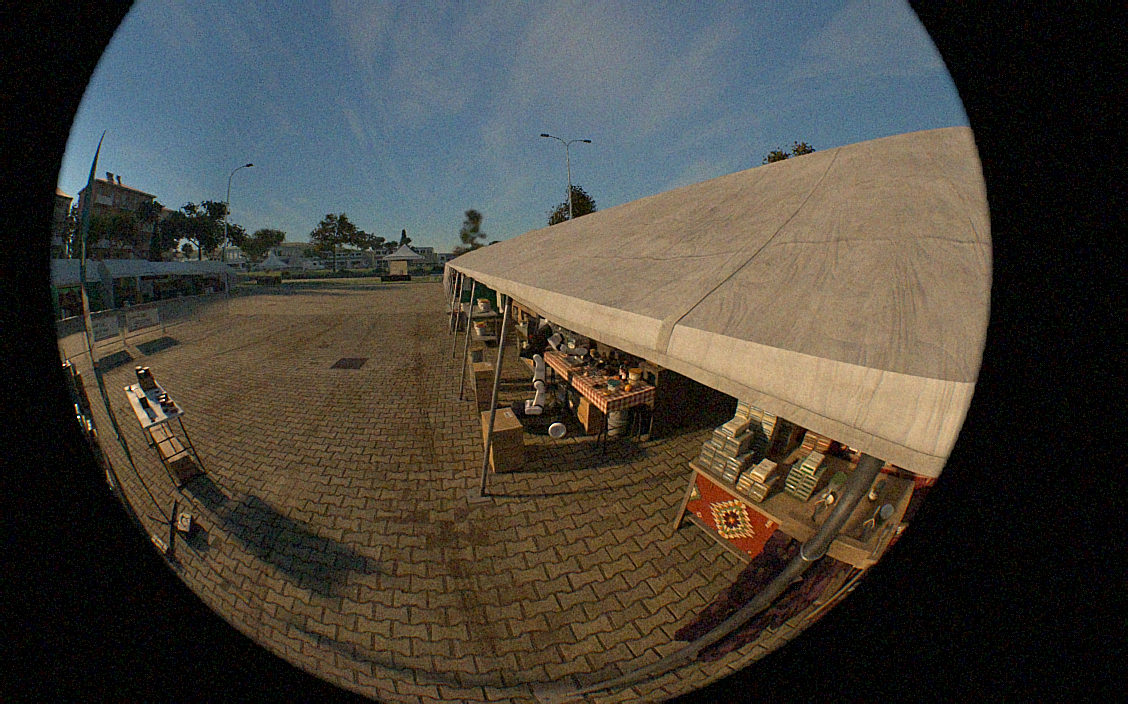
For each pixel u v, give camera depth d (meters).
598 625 0.628
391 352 5.992
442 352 6.140
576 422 3.143
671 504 1.609
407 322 9.240
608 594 0.875
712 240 1.027
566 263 1.777
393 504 1.723
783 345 0.317
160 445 0.797
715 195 1.939
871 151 0.720
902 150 0.452
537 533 1.520
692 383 2.759
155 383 1.207
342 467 2.073
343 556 1.020
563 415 3.398
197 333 5.194
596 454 2.515
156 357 2.731
